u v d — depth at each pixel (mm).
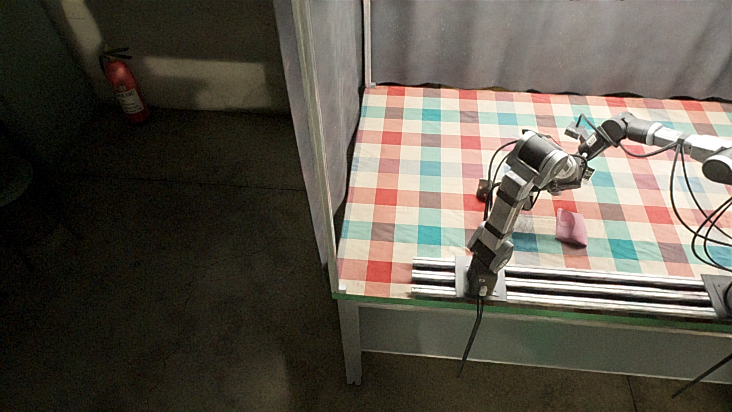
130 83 2614
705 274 1240
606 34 1589
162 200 2434
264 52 2542
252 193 2456
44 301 2068
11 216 2379
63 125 2626
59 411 1770
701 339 1669
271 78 2667
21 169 1976
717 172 1039
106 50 2475
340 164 1328
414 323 1723
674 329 1241
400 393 1795
